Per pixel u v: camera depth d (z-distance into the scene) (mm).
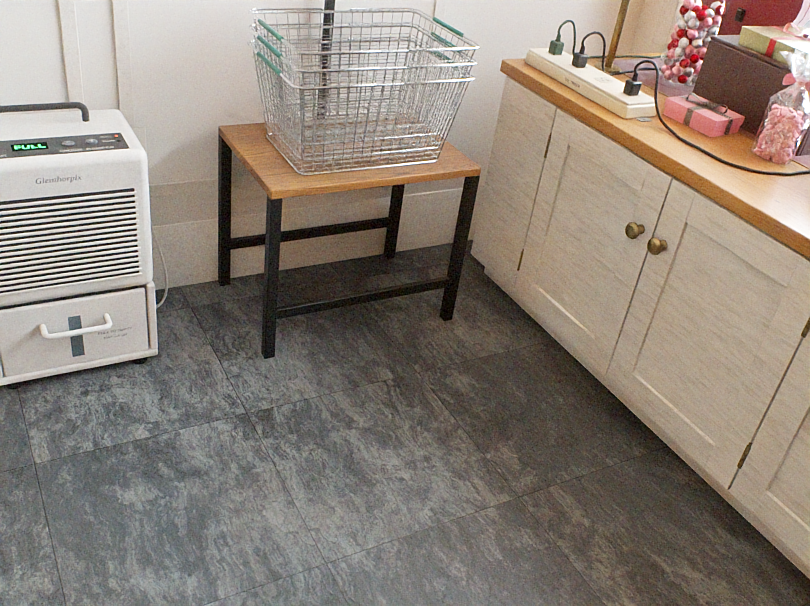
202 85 1795
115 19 1630
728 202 1428
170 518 1429
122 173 1496
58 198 1464
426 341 1967
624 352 1726
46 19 1576
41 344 1614
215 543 1397
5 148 1432
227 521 1439
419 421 1723
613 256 1718
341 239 2194
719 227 1454
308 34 1773
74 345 1650
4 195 1416
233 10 1738
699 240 1509
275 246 1678
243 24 1764
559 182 1825
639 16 2285
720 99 1751
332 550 1415
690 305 1555
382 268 2225
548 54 1886
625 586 1430
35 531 1371
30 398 1634
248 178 1968
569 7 2153
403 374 1849
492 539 1481
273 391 1745
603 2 2198
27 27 1568
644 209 1606
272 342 1815
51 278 1541
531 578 1419
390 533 1463
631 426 1797
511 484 1603
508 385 1864
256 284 2081
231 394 1720
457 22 2016
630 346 1707
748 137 1674
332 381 1797
